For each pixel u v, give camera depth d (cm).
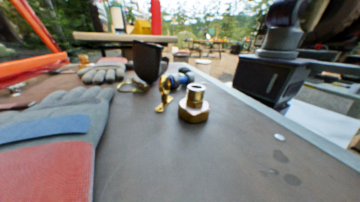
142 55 25.7
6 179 6.6
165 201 8.5
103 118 13.6
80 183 7.2
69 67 44.7
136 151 12.2
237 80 51.0
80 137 10.2
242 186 9.5
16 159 7.8
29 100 21.1
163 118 17.5
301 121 43.7
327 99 171.9
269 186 9.6
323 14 123.5
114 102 21.4
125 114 18.1
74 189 6.8
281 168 11.0
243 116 18.6
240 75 49.4
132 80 29.9
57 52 38.9
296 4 30.9
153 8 70.2
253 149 12.9
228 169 10.8
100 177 9.8
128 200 8.5
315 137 14.7
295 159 11.9
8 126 10.4
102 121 13.2
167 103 21.0
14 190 6.2
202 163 11.2
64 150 8.8
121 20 67.4
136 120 16.9
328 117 46.6
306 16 116.3
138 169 10.5
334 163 11.7
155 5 69.4
